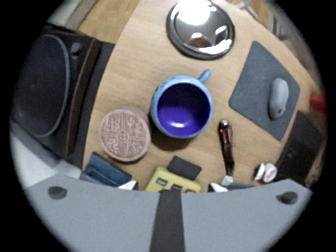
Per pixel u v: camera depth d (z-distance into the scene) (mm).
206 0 223
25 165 269
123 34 250
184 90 279
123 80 276
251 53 262
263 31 247
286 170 339
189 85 273
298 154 327
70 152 353
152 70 273
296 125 301
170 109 288
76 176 395
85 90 353
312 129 308
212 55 258
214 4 225
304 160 338
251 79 278
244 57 267
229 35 247
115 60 264
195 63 271
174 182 304
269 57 263
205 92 224
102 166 307
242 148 322
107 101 285
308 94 289
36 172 287
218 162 329
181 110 288
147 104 290
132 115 259
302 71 271
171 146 314
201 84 228
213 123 304
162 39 257
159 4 233
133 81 277
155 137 308
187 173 319
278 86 256
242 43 259
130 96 284
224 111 298
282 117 303
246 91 284
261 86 282
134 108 278
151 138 308
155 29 250
